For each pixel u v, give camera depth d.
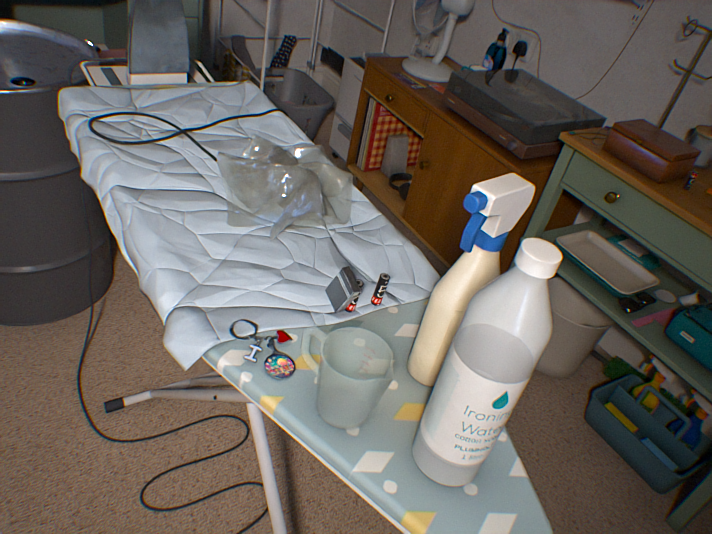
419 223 2.310
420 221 2.303
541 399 1.966
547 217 1.853
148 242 0.818
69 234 1.706
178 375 1.765
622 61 1.971
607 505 1.694
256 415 1.134
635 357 2.118
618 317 1.681
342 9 3.251
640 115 1.954
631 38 1.932
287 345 0.724
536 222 1.865
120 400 1.626
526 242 0.479
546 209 1.824
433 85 2.275
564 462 1.782
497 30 2.382
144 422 1.621
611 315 1.698
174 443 1.588
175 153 1.022
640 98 1.944
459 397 0.542
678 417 1.878
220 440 1.621
